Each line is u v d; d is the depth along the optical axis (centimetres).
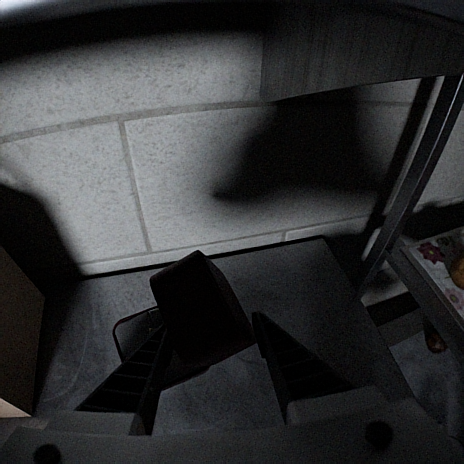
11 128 26.1
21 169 29.6
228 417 29.0
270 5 22.9
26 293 34.8
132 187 35.6
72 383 30.9
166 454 5.0
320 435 5.2
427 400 55.3
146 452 5.1
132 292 41.3
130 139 31.1
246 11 24.4
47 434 5.4
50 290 40.9
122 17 22.3
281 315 38.8
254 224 45.2
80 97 26.4
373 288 74.8
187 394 30.9
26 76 23.3
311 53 18.8
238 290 41.9
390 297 84.2
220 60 27.4
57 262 40.8
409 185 35.0
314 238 51.5
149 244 43.1
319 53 17.9
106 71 25.4
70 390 30.3
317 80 19.0
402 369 61.9
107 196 35.4
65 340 35.1
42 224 35.6
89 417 7.1
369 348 34.6
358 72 14.6
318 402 7.2
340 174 42.2
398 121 37.6
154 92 28.2
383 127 37.8
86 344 34.9
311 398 7.4
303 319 38.3
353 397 7.1
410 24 10.2
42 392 29.6
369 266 46.5
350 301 40.1
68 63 23.8
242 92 30.4
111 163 32.5
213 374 32.8
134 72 26.2
